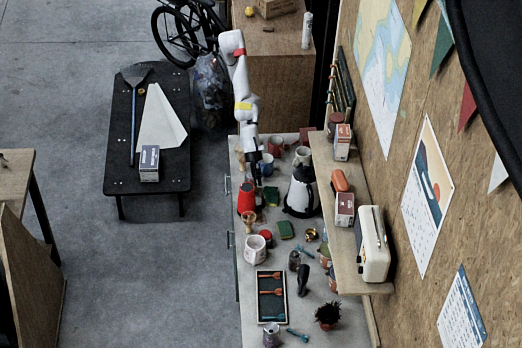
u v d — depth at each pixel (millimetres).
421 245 2094
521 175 803
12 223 2965
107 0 6079
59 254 4124
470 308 1727
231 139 3570
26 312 3139
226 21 5893
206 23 5123
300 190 3100
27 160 3401
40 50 5542
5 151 3442
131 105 4605
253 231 3139
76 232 4244
